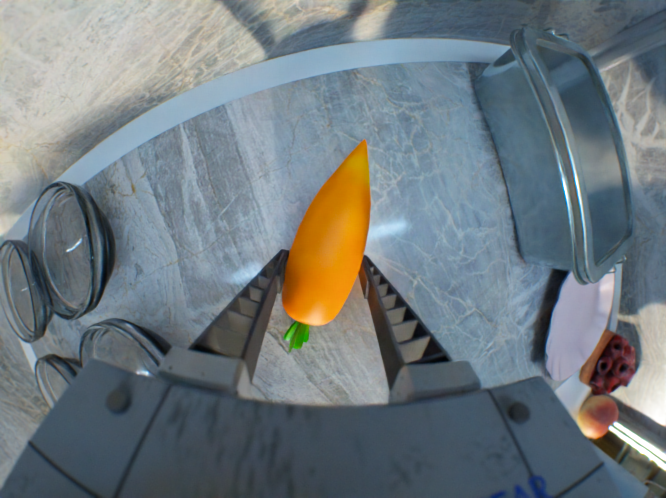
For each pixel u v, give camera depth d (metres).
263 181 0.148
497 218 0.167
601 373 0.170
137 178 0.138
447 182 0.160
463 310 0.171
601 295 0.182
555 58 0.088
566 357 0.185
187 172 0.142
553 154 0.101
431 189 0.159
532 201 0.138
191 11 0.072
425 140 0.156
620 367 0.155
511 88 0.115
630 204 0.104
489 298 0.173
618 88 0.126
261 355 0.160
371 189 0.155
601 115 0.096
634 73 0.092
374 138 0.152
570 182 0.097
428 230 0.162
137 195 0.139
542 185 0.124
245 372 0.060
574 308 0.181
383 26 0.130
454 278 0.168
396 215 0.159
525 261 0.167
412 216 0.160
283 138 0.147
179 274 0.148
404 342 0.075
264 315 0.090
